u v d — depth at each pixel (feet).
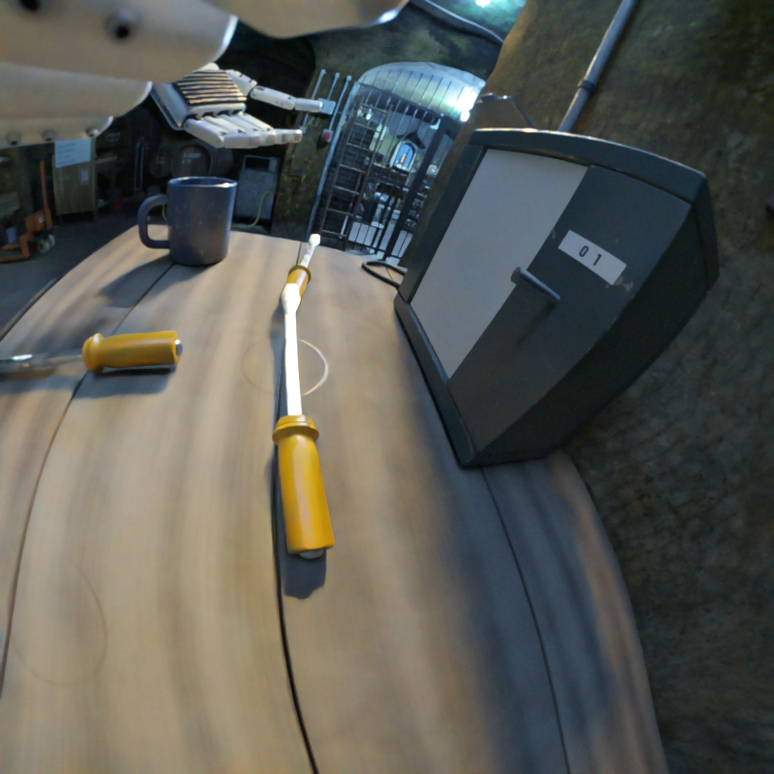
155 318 0.546
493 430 0.483
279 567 0.324
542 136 0.335
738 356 0.257
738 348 0.256
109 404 0.357
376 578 0.356
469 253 0.611
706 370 0.361
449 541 0.441
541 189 0.385
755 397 0.203
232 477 0.388
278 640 0.244
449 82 5.487
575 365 0.335
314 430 0.433
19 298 2.402
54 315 0.385
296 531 0.315
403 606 0.333
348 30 3.041
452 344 0.662
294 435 0.411
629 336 0.306
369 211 9.746
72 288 0.470
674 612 0.248
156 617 0.190
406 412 0.644
